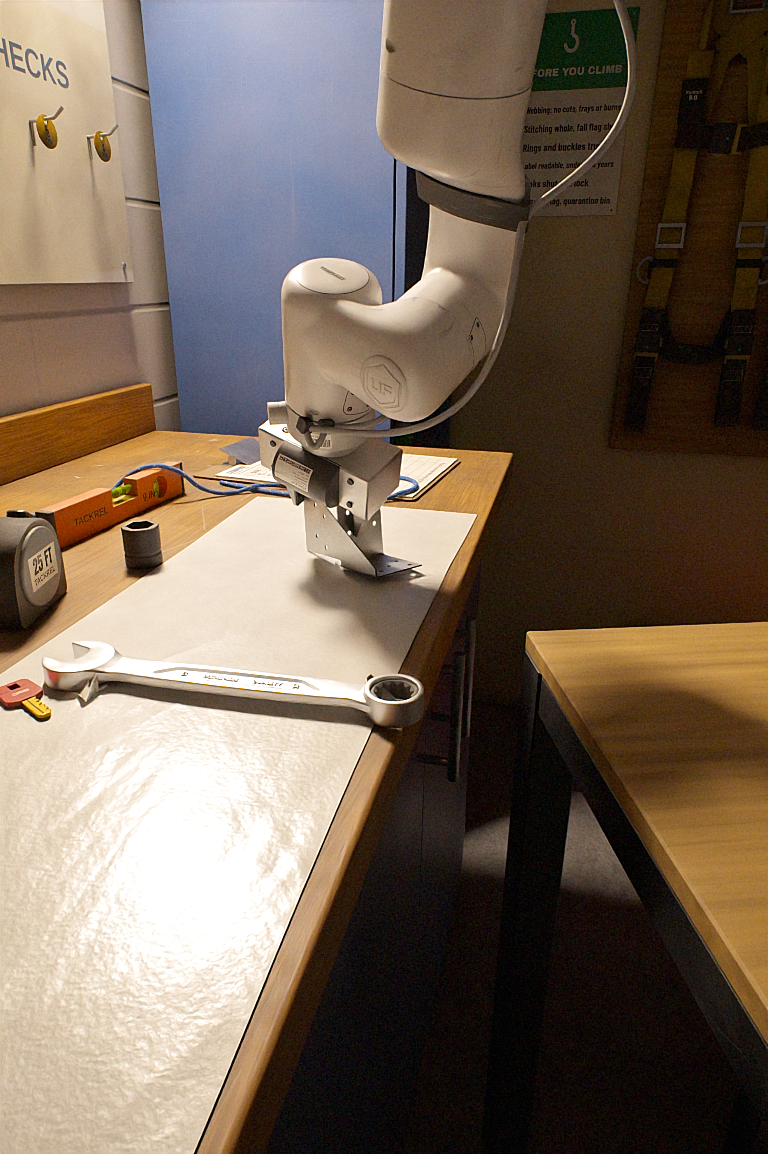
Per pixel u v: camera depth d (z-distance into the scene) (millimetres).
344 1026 568
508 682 2169
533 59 393
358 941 587
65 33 993
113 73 1128
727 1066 1204
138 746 437
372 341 501
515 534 2002
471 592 1141
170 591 647
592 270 1726
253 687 475
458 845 1361
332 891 338
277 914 324
